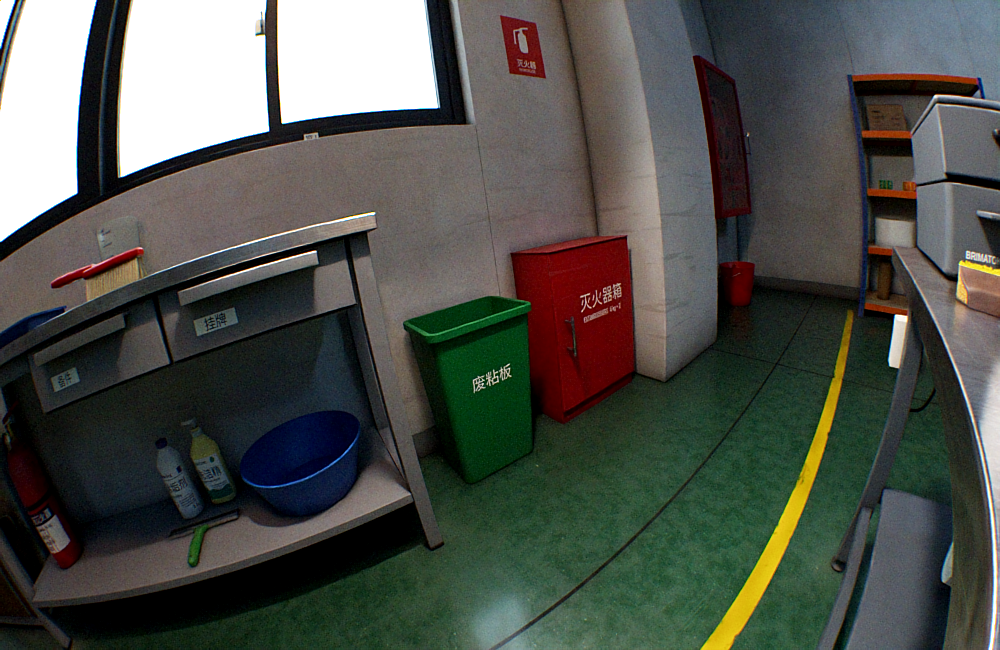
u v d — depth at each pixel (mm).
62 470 488
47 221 456
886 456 350
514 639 568
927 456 484
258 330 564
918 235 272
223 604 603
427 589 714
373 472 876
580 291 1262
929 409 620
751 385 1253
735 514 717
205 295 475
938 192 159
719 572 584
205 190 760
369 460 932
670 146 1289
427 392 1141
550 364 1308
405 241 1130
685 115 1345
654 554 694
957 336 85
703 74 1635
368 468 895
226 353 860
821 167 1775
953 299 121
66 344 306
